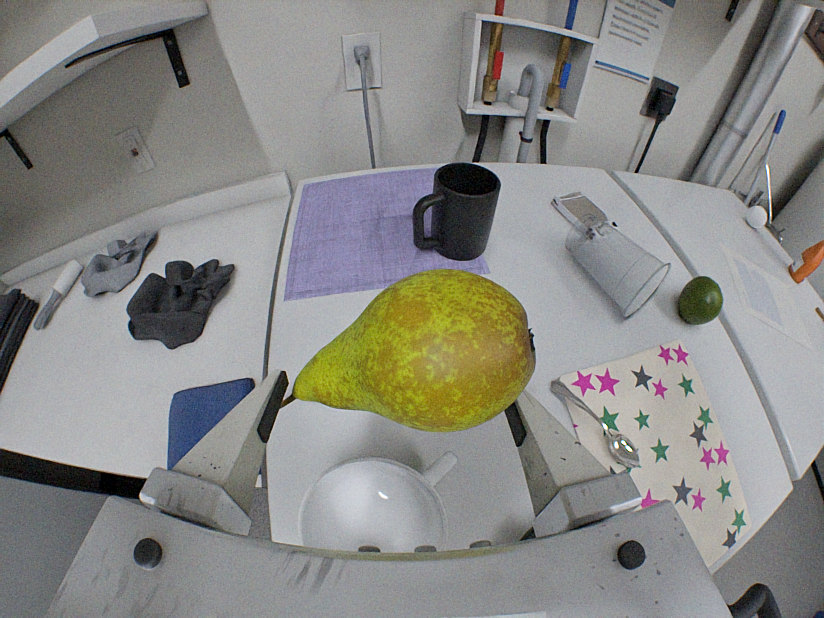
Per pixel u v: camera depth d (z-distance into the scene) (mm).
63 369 351
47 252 489
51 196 393
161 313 401
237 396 356
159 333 387
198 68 356
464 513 227
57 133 300
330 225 434
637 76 471
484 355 78
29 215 389
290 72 424
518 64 467
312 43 389
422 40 420
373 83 477
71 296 463
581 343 327
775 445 217
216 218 600
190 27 288
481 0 359
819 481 701
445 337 79
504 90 516
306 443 260
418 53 442
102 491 666
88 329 412
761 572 558
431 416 82
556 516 64
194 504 51
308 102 485
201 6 255
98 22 105
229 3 281
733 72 407
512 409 104
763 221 493
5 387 293
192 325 412
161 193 538
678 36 368
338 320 341
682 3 299
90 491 527
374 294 363
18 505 243
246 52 366
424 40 421
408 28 397
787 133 535
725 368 297
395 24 388
